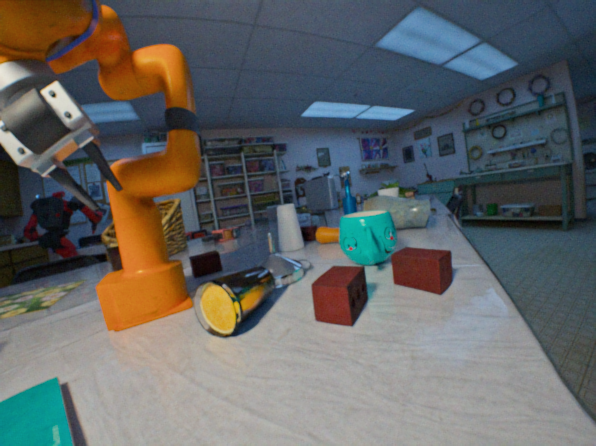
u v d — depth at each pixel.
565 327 0.897
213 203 3.343
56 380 0.171
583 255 1.549
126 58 0.330
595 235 1.866
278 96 2.867
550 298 1.171
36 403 0.139
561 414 0.096
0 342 0.259
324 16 1.582
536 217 2.599
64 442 0.109
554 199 2.694
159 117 2.820
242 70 2.157
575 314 0.953
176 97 0.338
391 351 0.199
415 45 2.059
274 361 0.213
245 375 0.197
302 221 1.562
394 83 2.893
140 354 0.242
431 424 0.120
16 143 0.148
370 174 5.023
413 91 3.217
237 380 0.192
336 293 0.255
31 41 0.141
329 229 0.710
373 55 2.190
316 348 0.224
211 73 2.108
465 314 0.229
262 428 0.140
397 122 4.829
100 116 2.406
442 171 4.363
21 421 0.122
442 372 0.161
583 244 1.754
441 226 0.698
